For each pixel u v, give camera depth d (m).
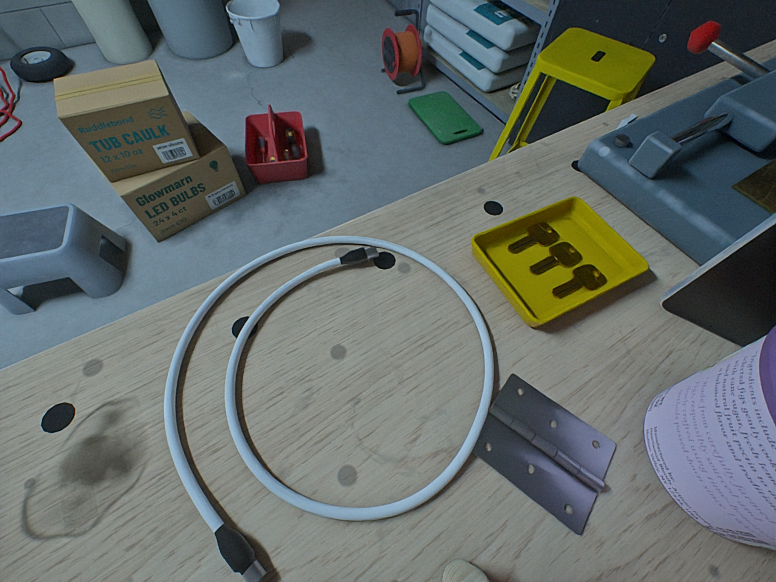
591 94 1.355
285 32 2.304
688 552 0.200
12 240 1.103
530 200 0.340
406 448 0.221
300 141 1.746
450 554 0.195
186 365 0.242
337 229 0.310
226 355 0.247
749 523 0.174
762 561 0.200
